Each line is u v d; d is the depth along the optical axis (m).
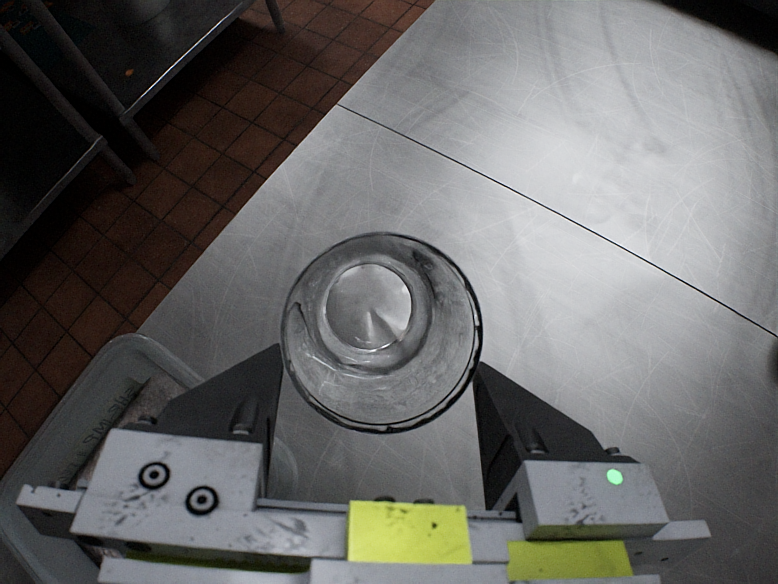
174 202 1.719
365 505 0.119
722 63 0.543
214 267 0.525
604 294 0.459
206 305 0.509
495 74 0.574
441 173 0.531
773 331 0.423
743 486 0.380
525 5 0.614
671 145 0.509
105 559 0.109
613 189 0.498
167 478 0.126
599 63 0.563
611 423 0.416
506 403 0.180
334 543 0.120
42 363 1.553
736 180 0.484
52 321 1.608
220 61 1.964
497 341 0.456
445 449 0.427
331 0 2.019
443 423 0.435
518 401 0.182
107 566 0.108
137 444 0.132
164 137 1.845
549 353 0.446
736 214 0.470
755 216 0.467
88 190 1.802
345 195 0.536
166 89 1.947
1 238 1.454
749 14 0.570
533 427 0.168
